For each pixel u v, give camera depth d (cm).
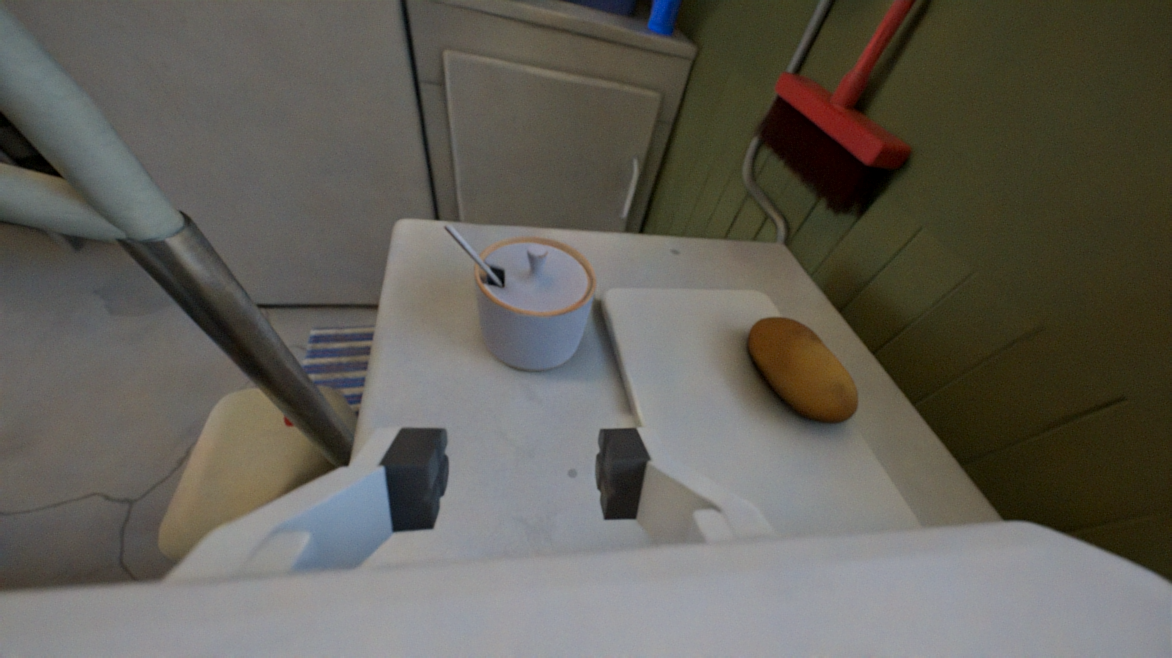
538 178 109.7
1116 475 34.5
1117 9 33.2
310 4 72.7
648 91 98.1
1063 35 36.4
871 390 39.0
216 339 25.9
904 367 51.8
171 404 101.7
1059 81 36.8
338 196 101.7
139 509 86.5
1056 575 5.5
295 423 35.5
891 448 34.6
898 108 51.0
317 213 104.1
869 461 31.0
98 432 94.0
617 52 92.0
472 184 107.0
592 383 31.7
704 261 47.1
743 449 29.0
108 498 86.5
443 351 30.4
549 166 107.6
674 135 110.0
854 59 56.6
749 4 77.5
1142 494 33.2
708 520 6.8
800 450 30.2
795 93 59.4
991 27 41.4
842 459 30.6
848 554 5.4
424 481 7.7
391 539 21.7
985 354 43.3
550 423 28.6
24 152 124.8
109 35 70.4
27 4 65.5
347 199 102.9
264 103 83.0
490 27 83.3
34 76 14.9
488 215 115.5
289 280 118.5
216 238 103.6
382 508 7.6
